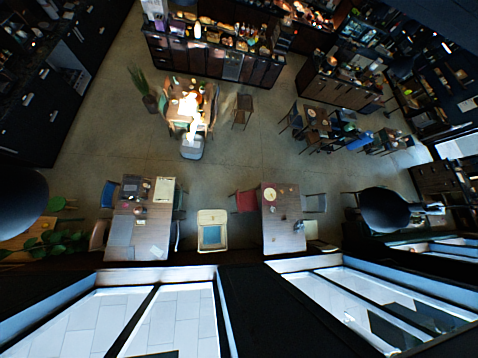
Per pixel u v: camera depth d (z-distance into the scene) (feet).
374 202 2.770
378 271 5.150
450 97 15.164
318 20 14.140
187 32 8.838
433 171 12.690
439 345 2.089
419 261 6.067
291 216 7.214
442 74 15.657
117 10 11.031
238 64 11.399
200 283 5.001
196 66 10.950
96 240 5.009
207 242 6.554
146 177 6.247
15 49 5.971
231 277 4.500
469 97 13.865
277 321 2.544
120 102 9.652
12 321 2.372
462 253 6.982
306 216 10.103
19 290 3.184
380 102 14.473
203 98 8.313
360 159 13.372
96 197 7.573
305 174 11.235
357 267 5.936
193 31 9.416
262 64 10.775
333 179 11.758
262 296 3.395
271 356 1.870
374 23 14.073
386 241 7.931
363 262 5.718
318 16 14.105
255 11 13.017
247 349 1.983
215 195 9.137
